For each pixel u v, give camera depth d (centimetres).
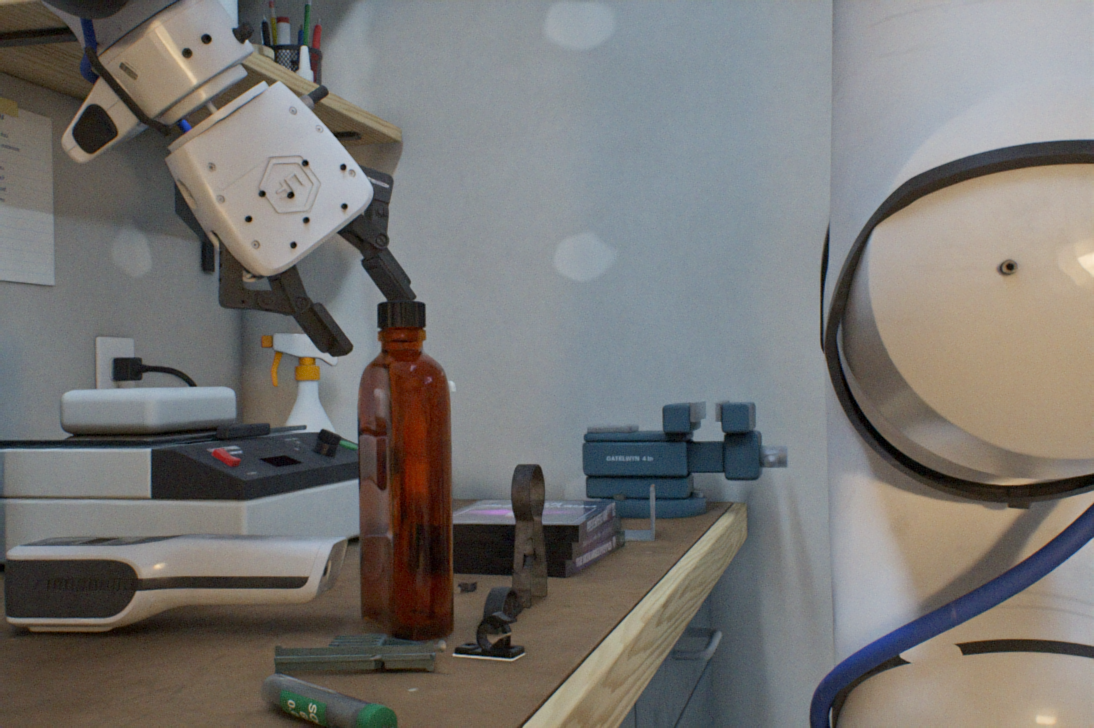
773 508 155.2
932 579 40.0
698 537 122.9
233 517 101.9
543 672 68.4
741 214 156.7
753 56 156.5
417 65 168.0
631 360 160.0
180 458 103.3
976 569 39.7
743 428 137.8
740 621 156.1
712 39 157.9
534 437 163.2
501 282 164.6
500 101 165.0
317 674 68.9
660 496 142.2
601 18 161.6
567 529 100.5
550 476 162.6
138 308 149.8
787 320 155.0
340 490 118.6
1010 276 28.8
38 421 131.4
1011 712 35.7
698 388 157.8
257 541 80.4
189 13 75.0
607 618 83.1
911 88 33.9
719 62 157.6
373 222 83.9
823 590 153.6
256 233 77.9
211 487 102.5
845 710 40.1
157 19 74.1
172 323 157.0
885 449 39.2
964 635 37.4
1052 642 36.4
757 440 139.7
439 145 167.1
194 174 76.6
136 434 114.0
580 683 66.0
